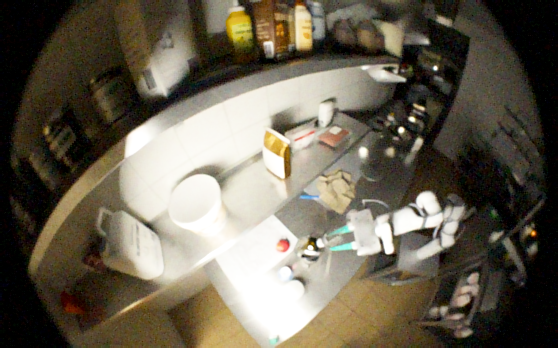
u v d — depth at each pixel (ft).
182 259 1.518
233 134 2.075
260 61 1.055
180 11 0.478
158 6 0.325
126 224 1.120
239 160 2.424
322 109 2.781
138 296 1.106
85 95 0.550
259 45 0.947
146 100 0.663
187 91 0.723
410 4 0.866
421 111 5.571
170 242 1.655
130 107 0.735
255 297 2.060
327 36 1.961
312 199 3.215
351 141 2.687
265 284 2.203
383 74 4.055
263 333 1.645
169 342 2.308
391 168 3.588
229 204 2.008
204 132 1.761
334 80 2.792
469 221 3.000
